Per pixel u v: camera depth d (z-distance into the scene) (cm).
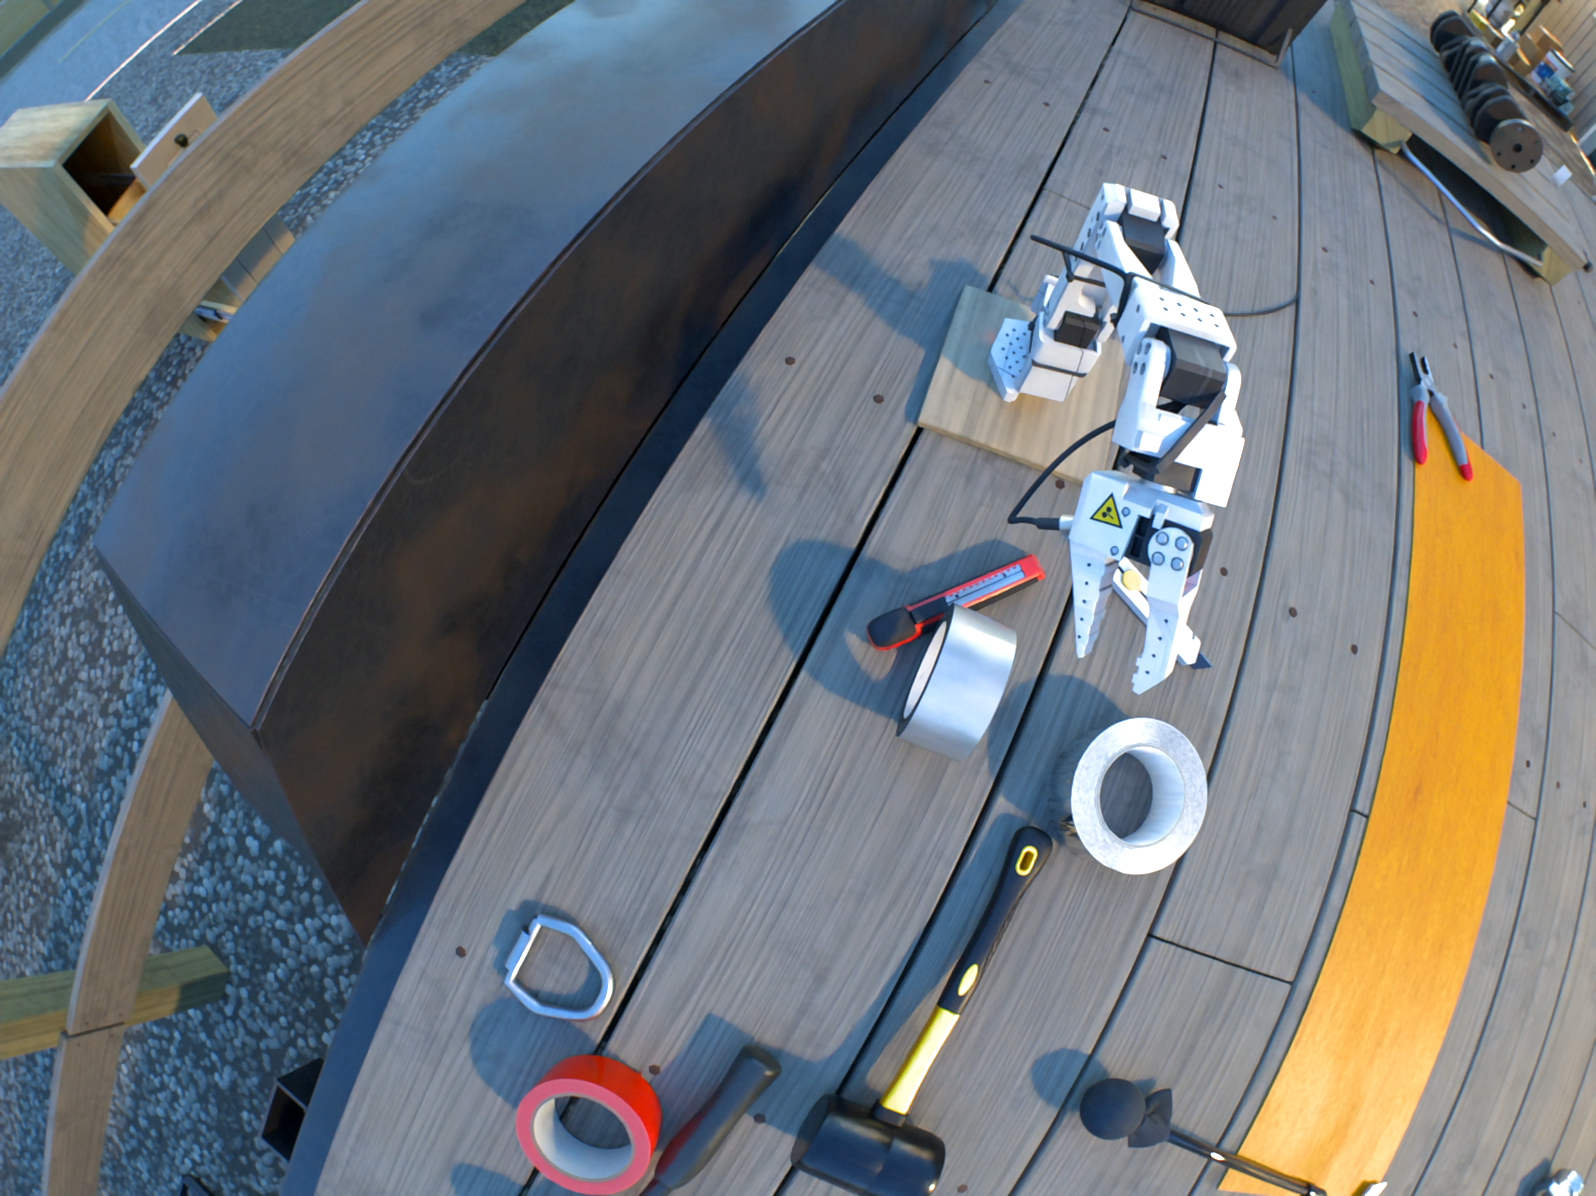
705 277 57.3
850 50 57.1
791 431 58.8
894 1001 45.1
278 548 30.7
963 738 42.8
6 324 130.6
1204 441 28.1
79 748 91.7
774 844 48.3
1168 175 74.4
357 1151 36.4
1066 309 45.1
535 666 55.1
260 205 49.1
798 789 49.7
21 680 93.9
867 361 61.5
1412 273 74.6
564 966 44.3
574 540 58.0
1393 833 49.2
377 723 39.2
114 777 91.2
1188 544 27.9
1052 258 67.2
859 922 46.7
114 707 95.8
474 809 51.0
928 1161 35.7
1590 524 63.3
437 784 50.4
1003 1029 44.2
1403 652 55.0
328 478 32.2
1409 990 44.0
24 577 36.4
